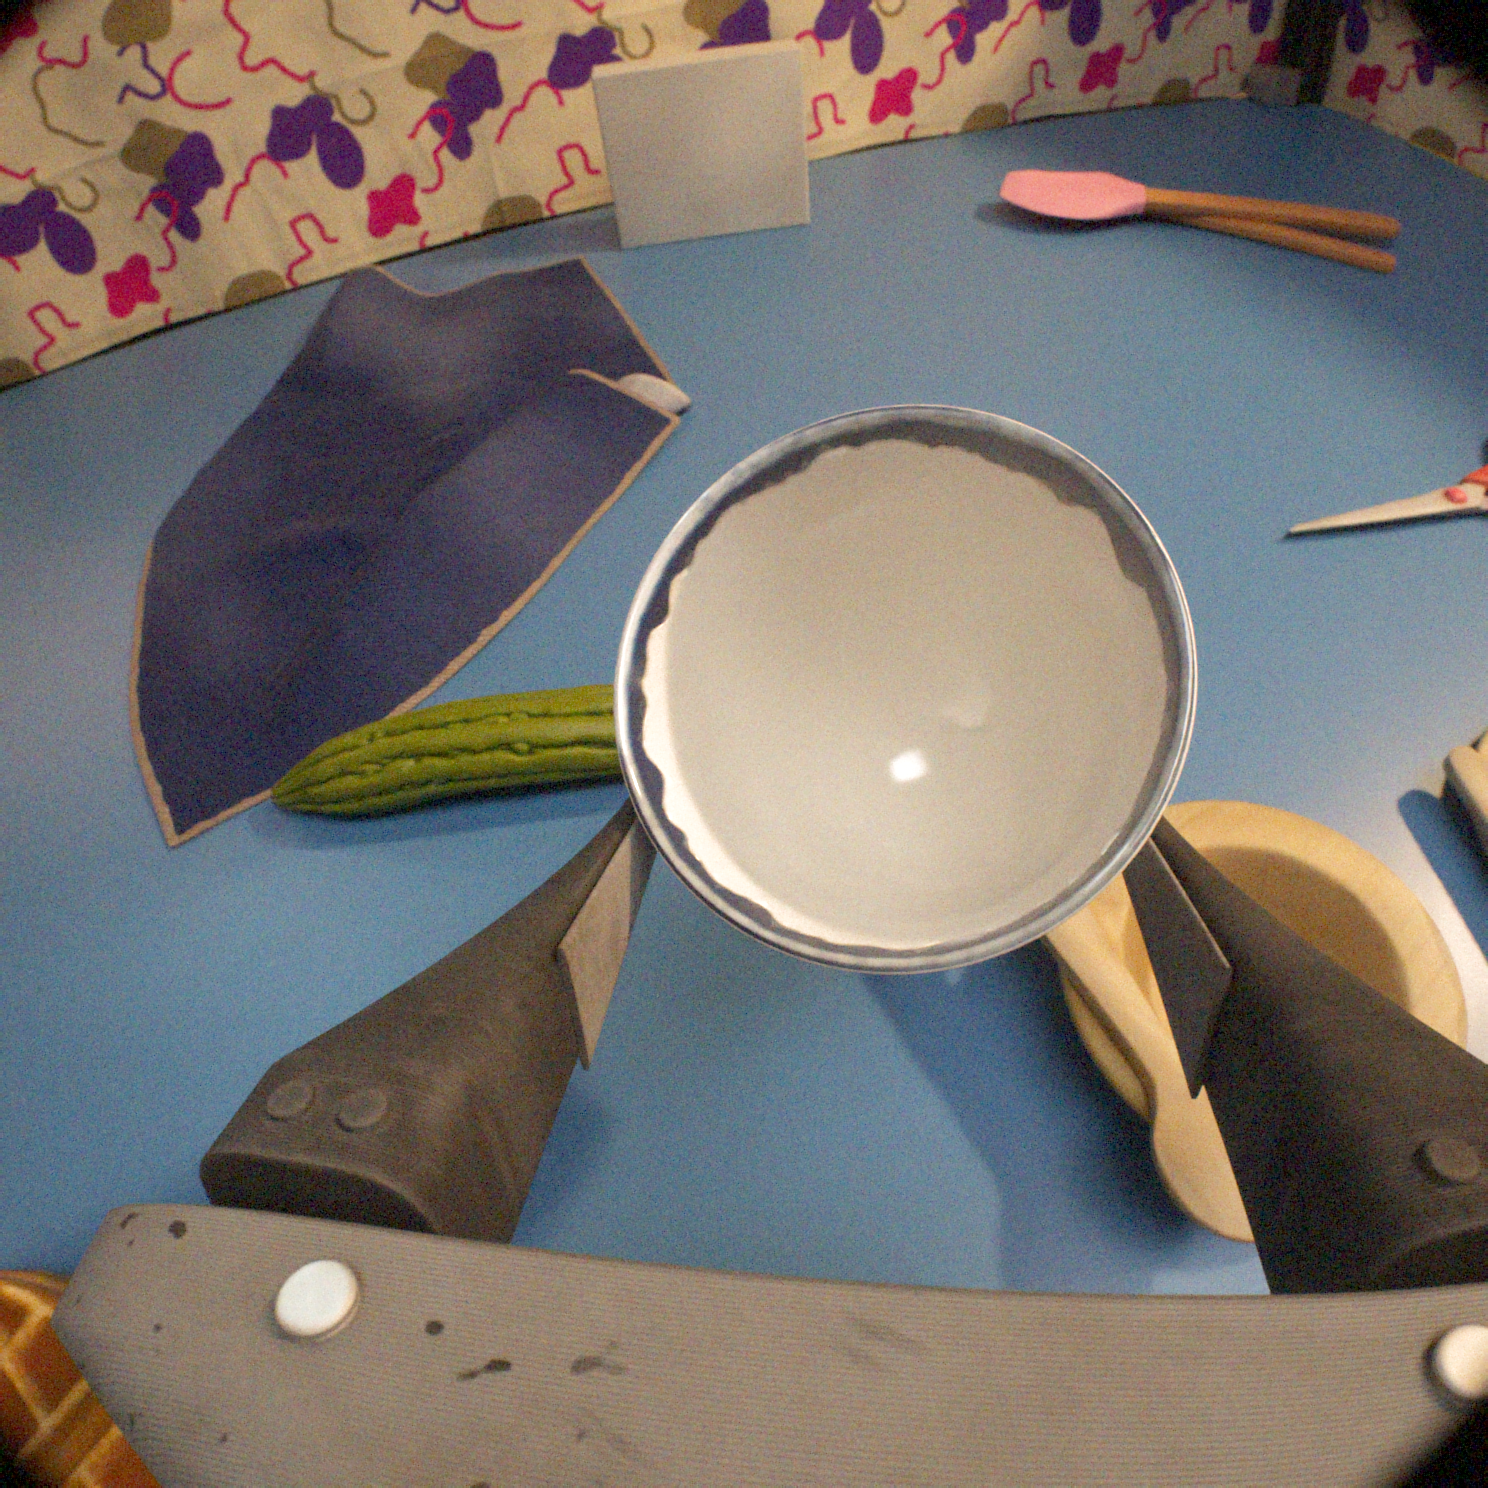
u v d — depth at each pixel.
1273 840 0.255
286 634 0.407
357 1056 0.081
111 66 0.537
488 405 0.501
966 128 0.772
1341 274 0.543
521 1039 0.091
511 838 0.322
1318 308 0.514
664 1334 0.052
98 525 0.498
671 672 0.142
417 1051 0.082
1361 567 0.365
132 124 0.572
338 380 0.553
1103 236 0.600
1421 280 0.534
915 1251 0.224
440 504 0.408
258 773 0.354
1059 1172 0.232
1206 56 0.785
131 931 0.313
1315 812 0.293
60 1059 0.282
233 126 0.599
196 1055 0.279
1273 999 0.081
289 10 0.558
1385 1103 0.066
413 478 0.475
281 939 0.305
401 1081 0.079
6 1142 0.264
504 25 0.612
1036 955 0.273
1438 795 0.291
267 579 0.434
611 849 0.124
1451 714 0.312
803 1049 0.262
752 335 0.547
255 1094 0.079
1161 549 0.108
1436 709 0.314
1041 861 0.152
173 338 0.668
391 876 0.317
